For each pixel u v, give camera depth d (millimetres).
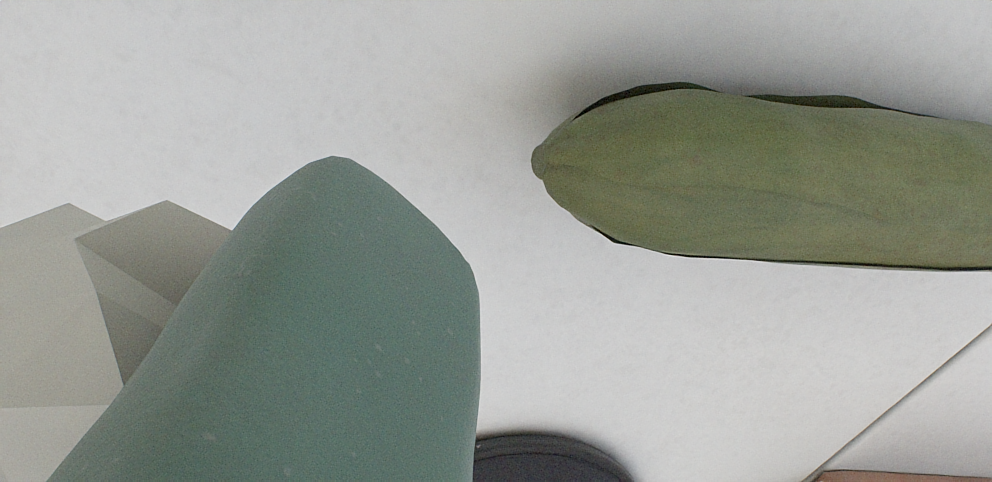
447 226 159
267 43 129
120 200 143
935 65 153
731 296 185
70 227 55
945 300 198
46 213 57
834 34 145
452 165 150
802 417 220
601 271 173
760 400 212
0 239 52
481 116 144
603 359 191
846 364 208
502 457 197
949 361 218
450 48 135
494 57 137
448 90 140
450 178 151
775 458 231
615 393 200
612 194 116
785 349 200
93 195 142
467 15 132
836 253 133
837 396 217
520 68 139
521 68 139
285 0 125
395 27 131
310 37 130
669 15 137
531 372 190
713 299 184
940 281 193
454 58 136
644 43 140
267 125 138
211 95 133
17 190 139
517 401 196
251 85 133
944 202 130
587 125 119
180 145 138
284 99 136
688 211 116
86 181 140
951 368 217
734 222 119
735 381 205
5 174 136
